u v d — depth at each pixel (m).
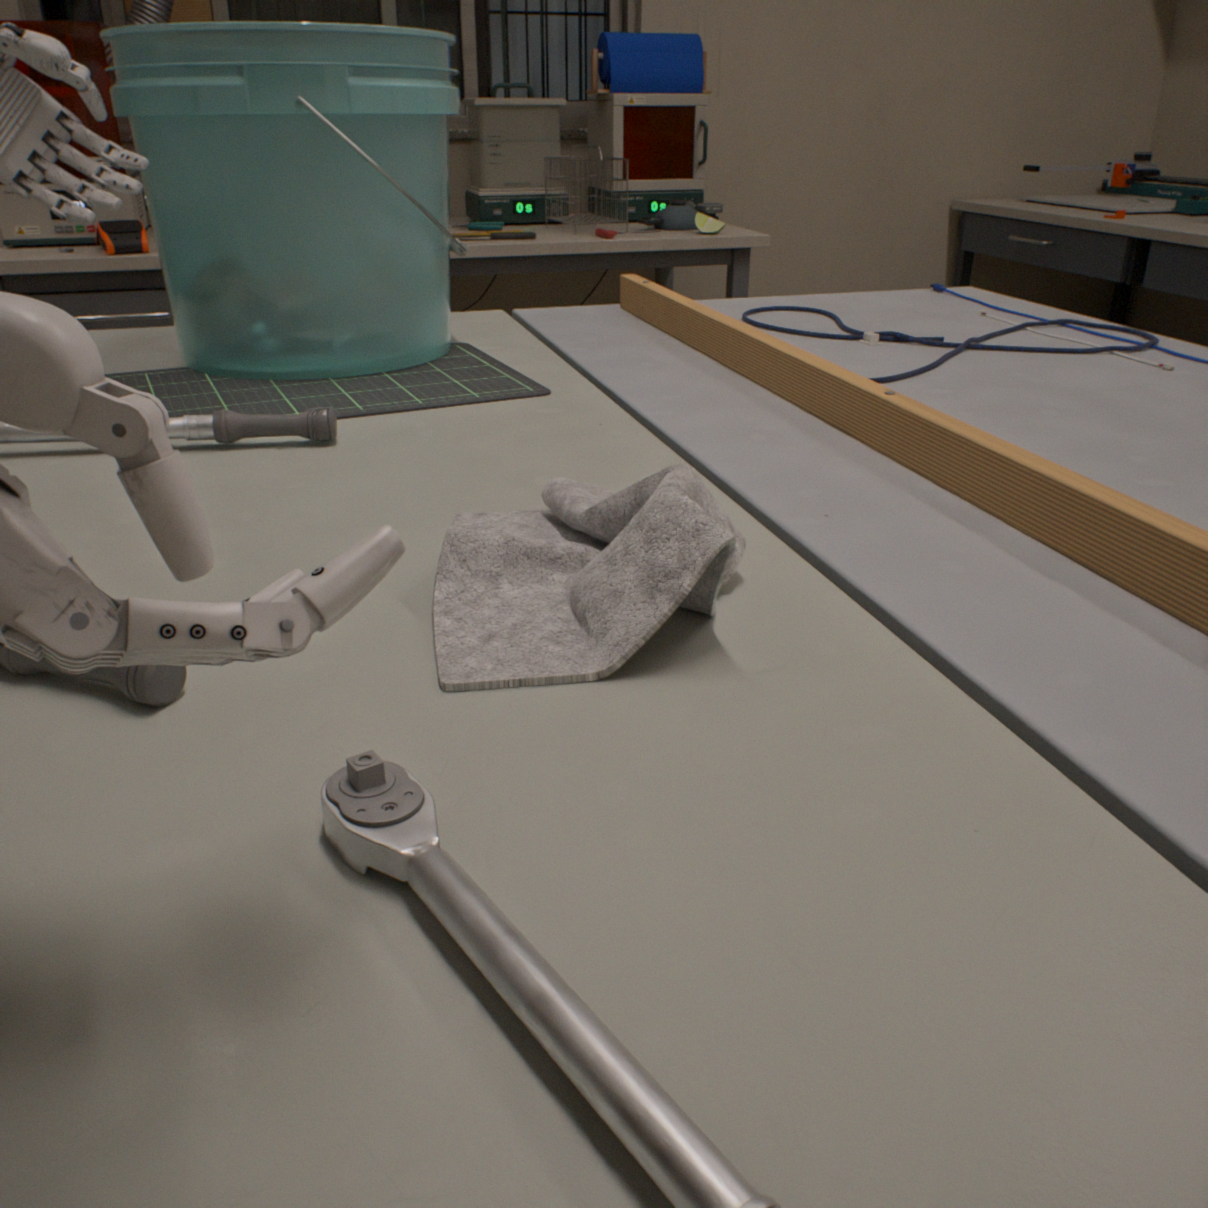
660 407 0.894
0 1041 0.290
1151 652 0.496
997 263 3.206
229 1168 0.255
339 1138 0.263
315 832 0.373
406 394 0.923
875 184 2.998
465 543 0.547
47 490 0.701
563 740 0.427
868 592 0.558
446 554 0.542
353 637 0.509
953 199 3.083
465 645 0.492
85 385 0.223
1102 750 0.421
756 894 0.344
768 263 3.001
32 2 2.343
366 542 0.273
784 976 0.312
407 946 0.323
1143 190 2.995
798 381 0.888
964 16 2.880
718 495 0.694
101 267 1.992
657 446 0.793
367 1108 0.271
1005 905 0.339
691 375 1.000
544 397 0.924
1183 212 2.638
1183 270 2.335
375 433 0.823
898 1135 0.264
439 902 0.318
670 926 0.331
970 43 2.915
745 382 0.975
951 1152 0.260
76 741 0.426
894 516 0.659
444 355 1.066
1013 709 0.451
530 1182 0.252
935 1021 0.297
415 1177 0.253
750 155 2.865
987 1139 0.263
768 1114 0.269
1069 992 0.306
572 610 0.526
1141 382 0.976
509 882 0.349
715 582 0.494
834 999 0.304
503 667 0.473
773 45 2.769
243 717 0.443
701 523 0.472
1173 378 0.991
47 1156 0.258
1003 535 0.630
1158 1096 0.274
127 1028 0.294
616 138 2.470
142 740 0.427
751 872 0.354
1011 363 1.047
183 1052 0.287
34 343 0.216
